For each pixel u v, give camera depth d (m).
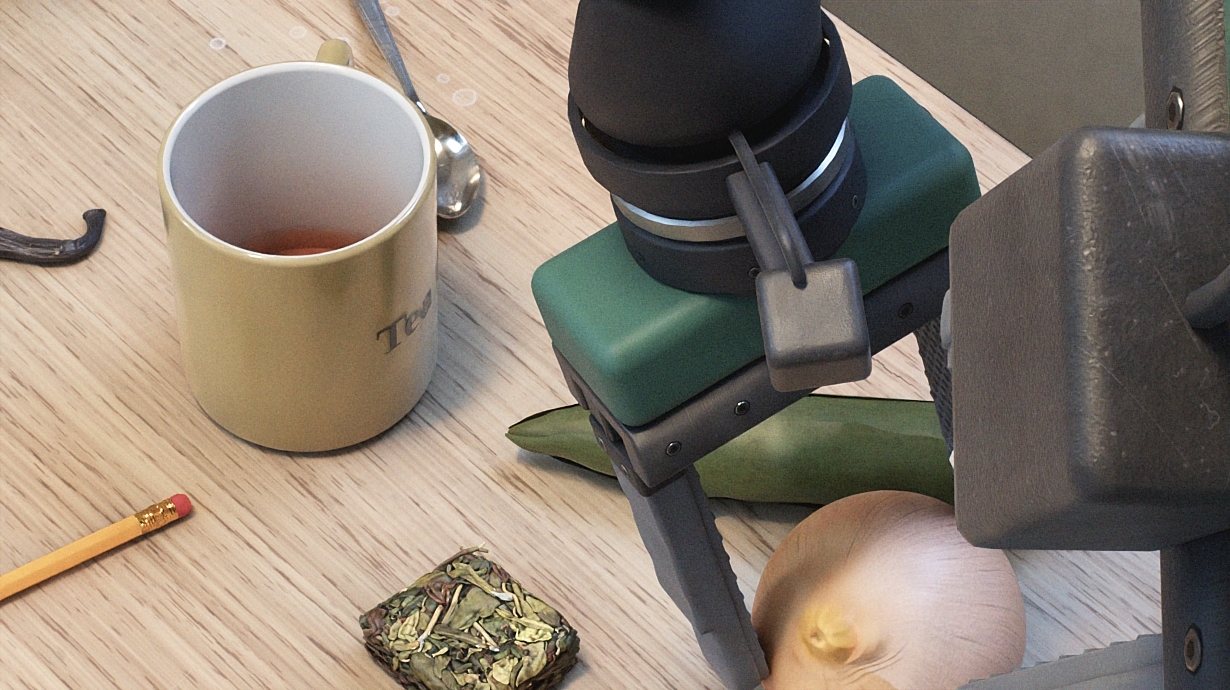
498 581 0.963
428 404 1.027
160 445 1.013
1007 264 0.280
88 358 1.034
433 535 0.994
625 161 0.777
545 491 1.006
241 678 0.958
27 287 1.052
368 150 1.009
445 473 1.009
